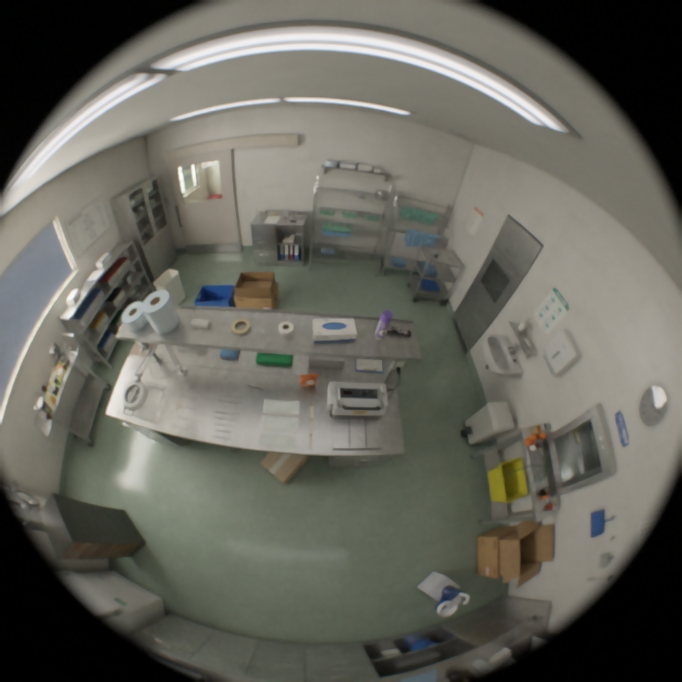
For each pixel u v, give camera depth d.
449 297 3.722
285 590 1.222
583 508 0.760
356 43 0.239
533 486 1.201
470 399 2.706
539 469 1.288
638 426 0.508
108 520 0.906
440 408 2.596
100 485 1.323
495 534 1.437
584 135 0.186
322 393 1.659
